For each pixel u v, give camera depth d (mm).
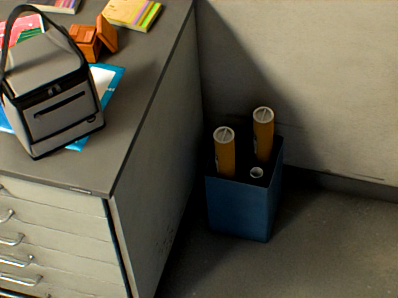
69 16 2298
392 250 2737
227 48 2496
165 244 2590
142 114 2051
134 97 2089
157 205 2396
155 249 2476
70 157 1979
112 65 2165
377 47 2307
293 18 2316
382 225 2801
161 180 2385
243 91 2634
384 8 2188
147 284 2463
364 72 2401
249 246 2781
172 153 2450
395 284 2657
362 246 2754
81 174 1944
